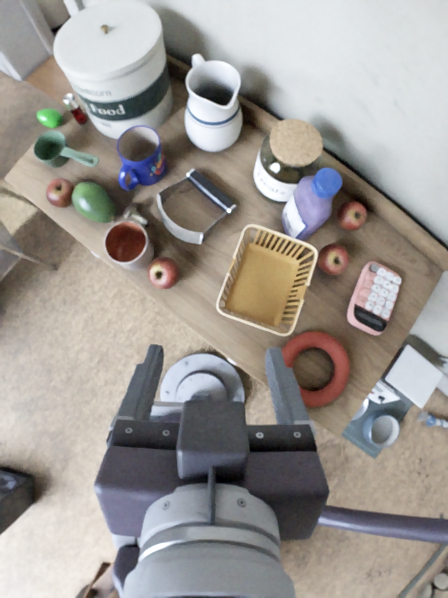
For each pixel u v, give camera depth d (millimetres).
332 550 1301
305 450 155
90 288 1418
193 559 93
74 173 645
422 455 1361
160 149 564
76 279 1421
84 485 1316
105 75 457
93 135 656
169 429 166
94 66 453
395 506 1330
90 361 1382
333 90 482
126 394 206
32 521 1283
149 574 92
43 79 1538
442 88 348
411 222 597
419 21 291
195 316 617
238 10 442
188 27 543
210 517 109
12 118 1511
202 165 652
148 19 466
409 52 336
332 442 1364
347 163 625
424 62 334
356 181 604
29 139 1497
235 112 541
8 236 1080
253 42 491
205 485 128
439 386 1363
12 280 1413
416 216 611
